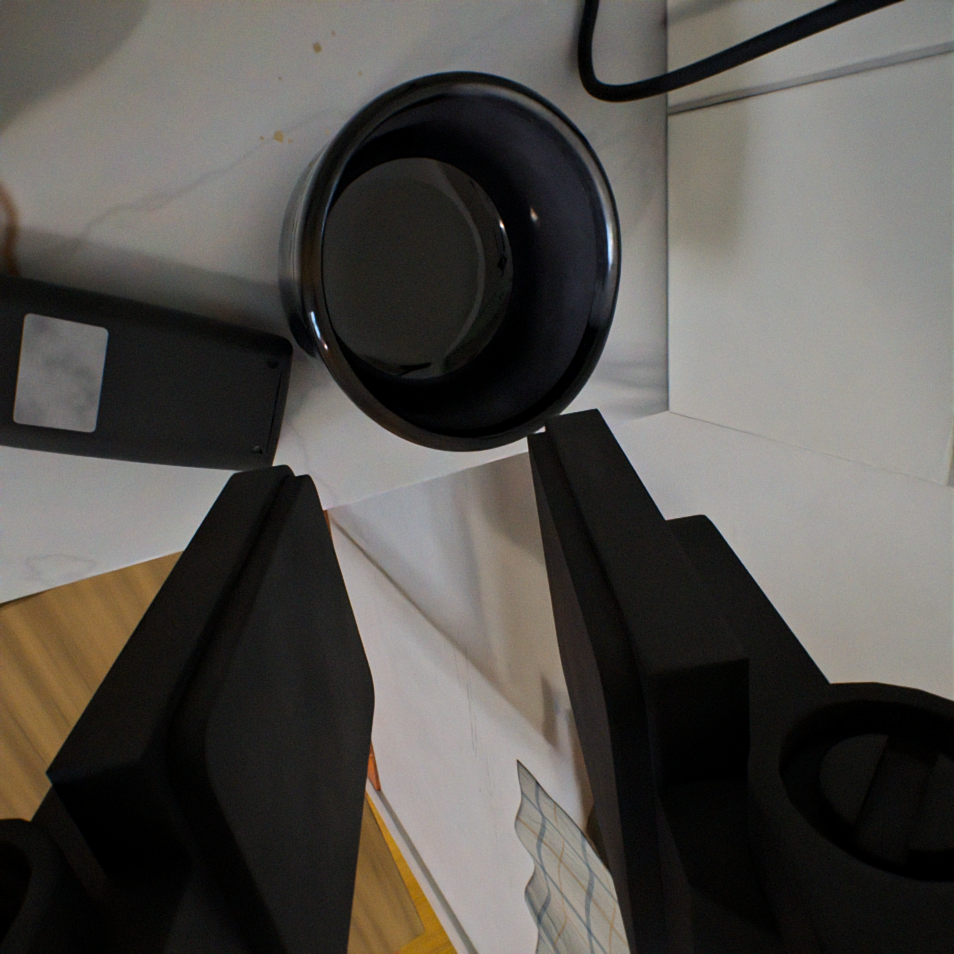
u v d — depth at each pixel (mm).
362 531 1055
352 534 1111
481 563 699
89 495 272
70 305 235
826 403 311
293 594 59
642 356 383
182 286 268
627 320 372
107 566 282
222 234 270
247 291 279
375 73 280
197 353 256
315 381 302
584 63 311
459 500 706
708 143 330
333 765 62
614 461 57
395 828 1351
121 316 242
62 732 379
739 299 337
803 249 301
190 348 254
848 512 322
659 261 371
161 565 380
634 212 356
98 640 375
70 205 245
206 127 258
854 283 286
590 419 66
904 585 307
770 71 294
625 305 368
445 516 750
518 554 623
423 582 870
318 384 303
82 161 243
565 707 621
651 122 346
